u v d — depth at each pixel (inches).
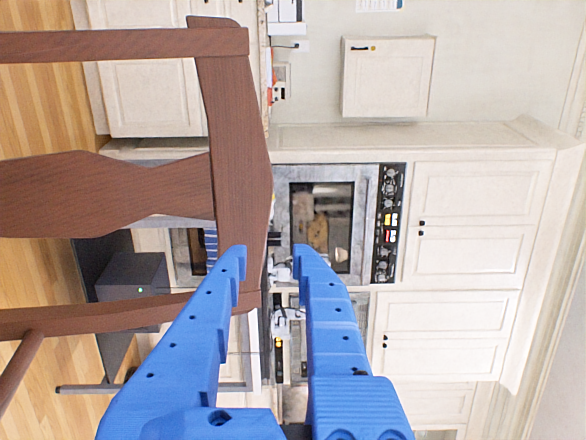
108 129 97.61
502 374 123.73
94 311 26.25
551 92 115.34
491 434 168.34
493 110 117.17
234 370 121.70
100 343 76.77
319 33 108.76
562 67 112.72
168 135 95.14
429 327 116.15
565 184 98.34
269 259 72.38
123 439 3.75
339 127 113.38
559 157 96.97
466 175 98.58
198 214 25.42
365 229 99.41
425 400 142.52
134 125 94.54
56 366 80.15
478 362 121.41
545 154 97.23
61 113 83.08
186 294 27.68
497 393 159.49
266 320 73.08
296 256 5.94
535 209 101.93
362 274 104.45
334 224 124.69
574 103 115.82
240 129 23.75
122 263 80.32
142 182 24.18
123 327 26.61
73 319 25.84
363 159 97.31
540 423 146.89
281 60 111.34
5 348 65.94
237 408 3.75
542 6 106.70
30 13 73.48
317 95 115.08
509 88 114.80
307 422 4.28
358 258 105.67
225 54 21.97
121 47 20.72
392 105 107.64
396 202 100.46
